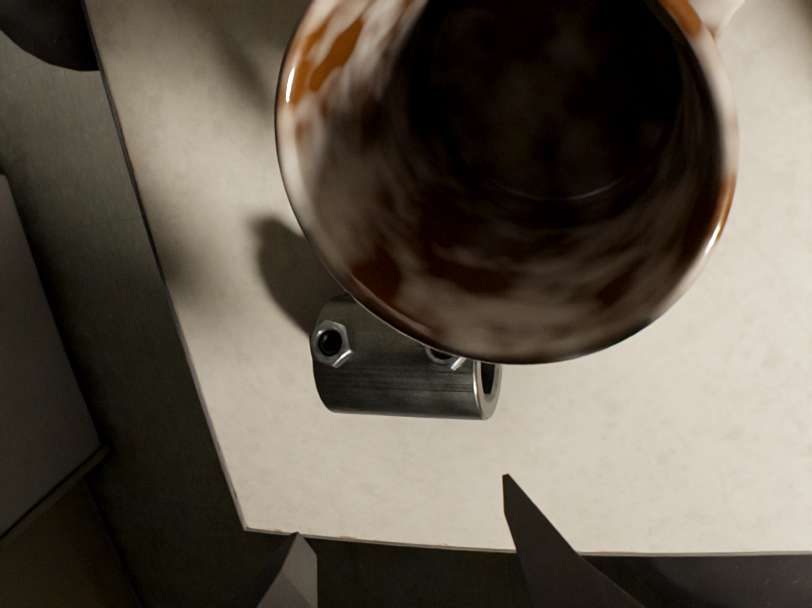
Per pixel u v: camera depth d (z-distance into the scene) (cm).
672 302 11.1
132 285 130.5
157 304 129.6
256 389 28.4
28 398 129.5
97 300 135.9
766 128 17.0
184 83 24.5
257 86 23.4
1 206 126.5
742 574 51.3
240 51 23.1
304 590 15.7
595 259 15.0
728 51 16.7
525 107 19.3
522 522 12.9
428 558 125.9
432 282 14.8
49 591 139.6
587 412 22.7
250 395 28.7
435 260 15.6
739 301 19.1
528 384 23.3
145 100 25.4
